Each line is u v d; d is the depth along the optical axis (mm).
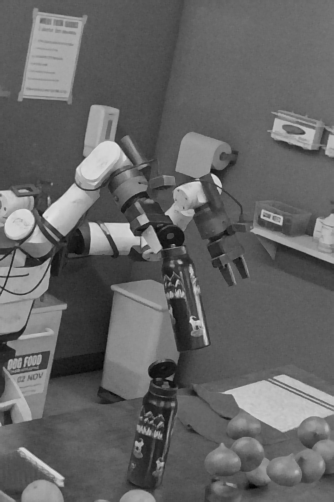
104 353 5426
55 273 3000
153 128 5175
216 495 2274
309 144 4537
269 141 4770
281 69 4703
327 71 4543
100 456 2427
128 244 3035
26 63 4486
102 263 5215
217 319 5028
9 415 2925
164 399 2275
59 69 4627
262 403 2932
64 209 2505
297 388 3100
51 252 2562
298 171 4675
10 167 4608
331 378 4618
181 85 5096
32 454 2368
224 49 4910
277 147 4742
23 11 4389
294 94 4664
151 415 2279
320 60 4563
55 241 2512
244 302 4915
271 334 4822
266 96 4766
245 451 2253
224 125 4936
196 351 5126
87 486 2275
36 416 4068
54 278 5011
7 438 2420
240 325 4938
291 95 4675
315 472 2247
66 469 2331
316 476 2249
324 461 2313
